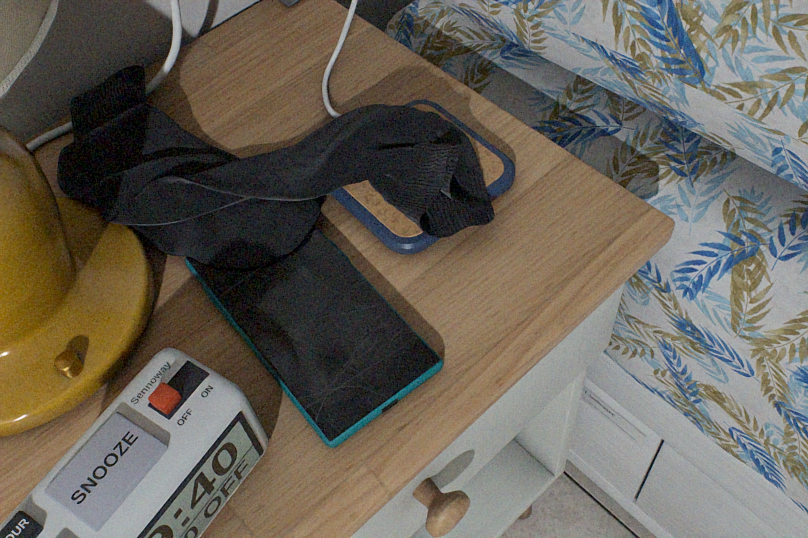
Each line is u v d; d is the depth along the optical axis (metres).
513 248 0.458
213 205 0.480
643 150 0.551
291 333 0.425
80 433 0.411
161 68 0.544
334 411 0.397
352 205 0.472
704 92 0.465
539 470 0.809
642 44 0.477
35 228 0.374
